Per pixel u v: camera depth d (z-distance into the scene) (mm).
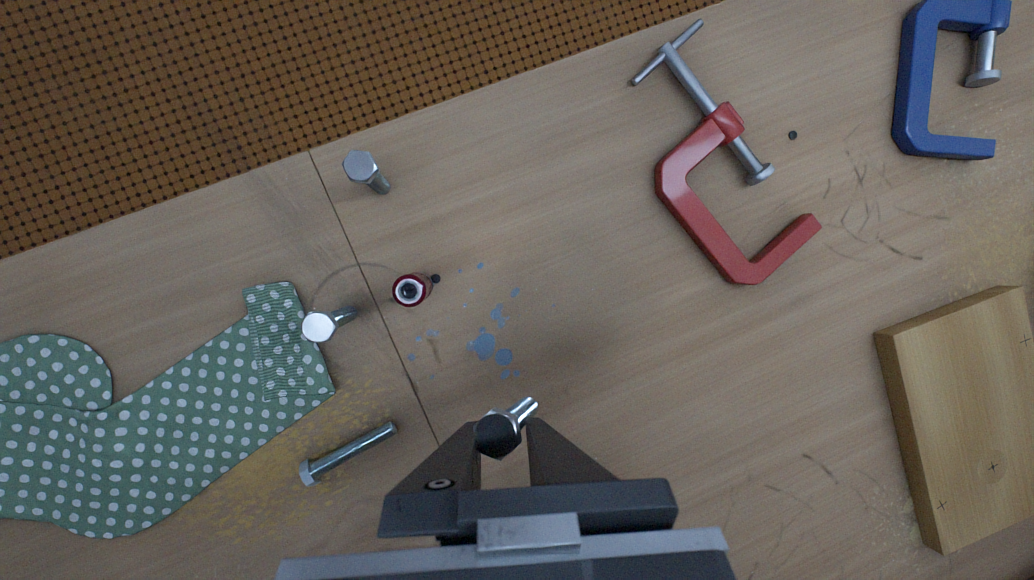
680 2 1253
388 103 1163
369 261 324
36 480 300
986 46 367
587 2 1217
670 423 366
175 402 309
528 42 1202
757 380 374
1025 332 386
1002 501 395
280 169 312
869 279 383
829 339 381
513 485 351
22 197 1062
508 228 337
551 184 339
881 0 367
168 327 308
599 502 98
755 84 356
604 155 343
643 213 351
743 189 361
